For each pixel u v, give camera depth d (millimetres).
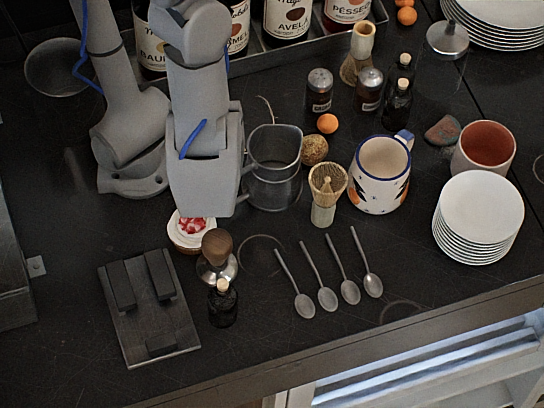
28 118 1698
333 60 1774
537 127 1727
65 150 1673
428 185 1668
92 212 1623
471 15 1749
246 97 1733
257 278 1582
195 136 1286
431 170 1681
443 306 1574
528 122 1731
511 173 1684
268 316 1554
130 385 1497
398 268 1599
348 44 1776
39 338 1525
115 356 1517
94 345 1523
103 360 1513
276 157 1663
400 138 1606
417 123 1722
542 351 2110
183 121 1287
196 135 1285
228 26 1226
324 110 1702
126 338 1521
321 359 1586
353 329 1550
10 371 1500
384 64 1774
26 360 1509
